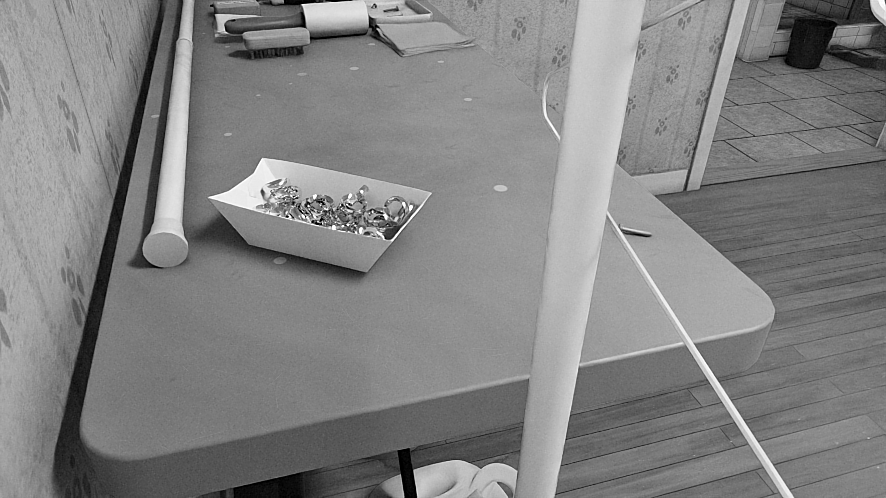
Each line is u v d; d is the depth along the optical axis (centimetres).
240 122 76.0
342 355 43.7
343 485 123.9
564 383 30.1
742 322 47.3
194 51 98.0
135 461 36.6
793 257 191.7
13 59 44.2
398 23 110.8
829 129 272.8
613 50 21.5
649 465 129.0
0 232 37.7
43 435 39.5
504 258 53.6
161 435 37.8
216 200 52.1
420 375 42.2
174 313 47.0
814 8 417.7
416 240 55.6
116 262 52.1
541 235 56.6
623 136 205.9
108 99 71.7
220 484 39.5
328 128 75.0
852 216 212.4
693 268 52.9
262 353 43.7
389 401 40.3
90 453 37.3
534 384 30.9
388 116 78.3
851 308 172.1
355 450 41.3
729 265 53.3
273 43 94.4
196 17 114.1
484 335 45.6
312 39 104.3
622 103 22.8
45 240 45.0
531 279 51.2
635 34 21.5
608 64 21.8
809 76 329.2
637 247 55.3
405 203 51.8
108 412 39.2
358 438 40.8
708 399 144.1
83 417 38.8
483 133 74.6
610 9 20.8
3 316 36.4
